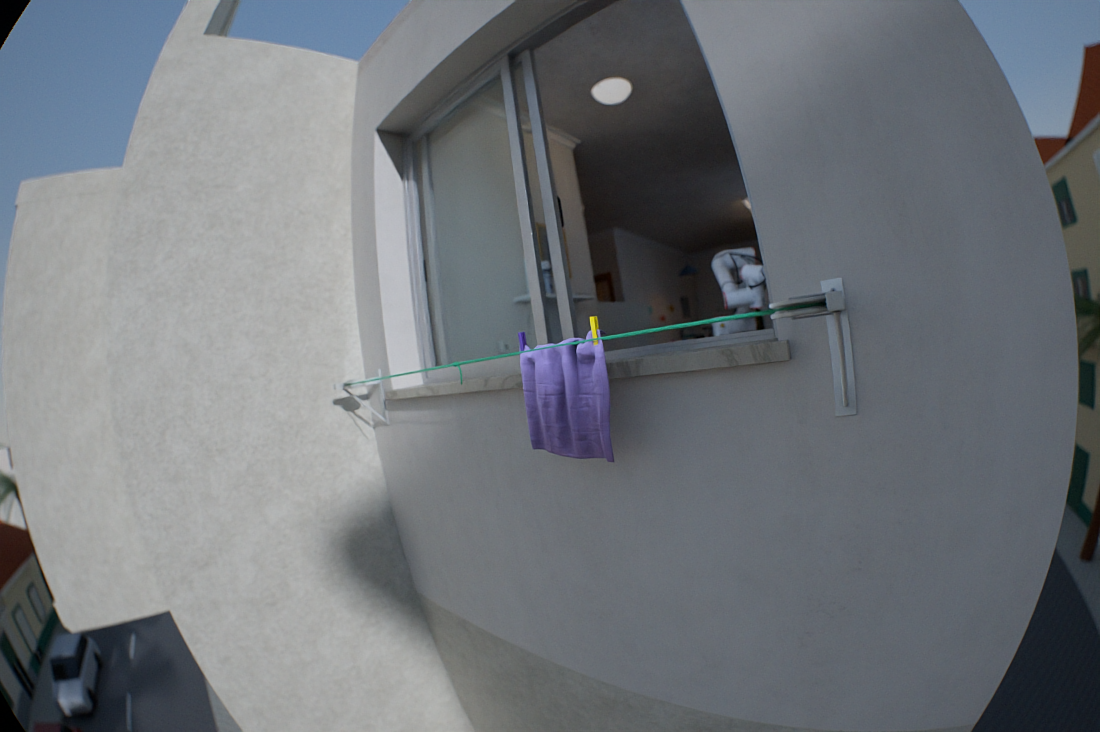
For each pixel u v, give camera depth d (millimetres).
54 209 849
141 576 1337
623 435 900
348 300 1651
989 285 409
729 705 780
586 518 996
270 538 1238
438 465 1388
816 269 610
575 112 2494
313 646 1253
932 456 505
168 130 875
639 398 864
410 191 1592
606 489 947
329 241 1577
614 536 949
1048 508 328
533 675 1262
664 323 6653
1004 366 404
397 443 1569
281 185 1371
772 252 655
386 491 1711
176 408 1002
